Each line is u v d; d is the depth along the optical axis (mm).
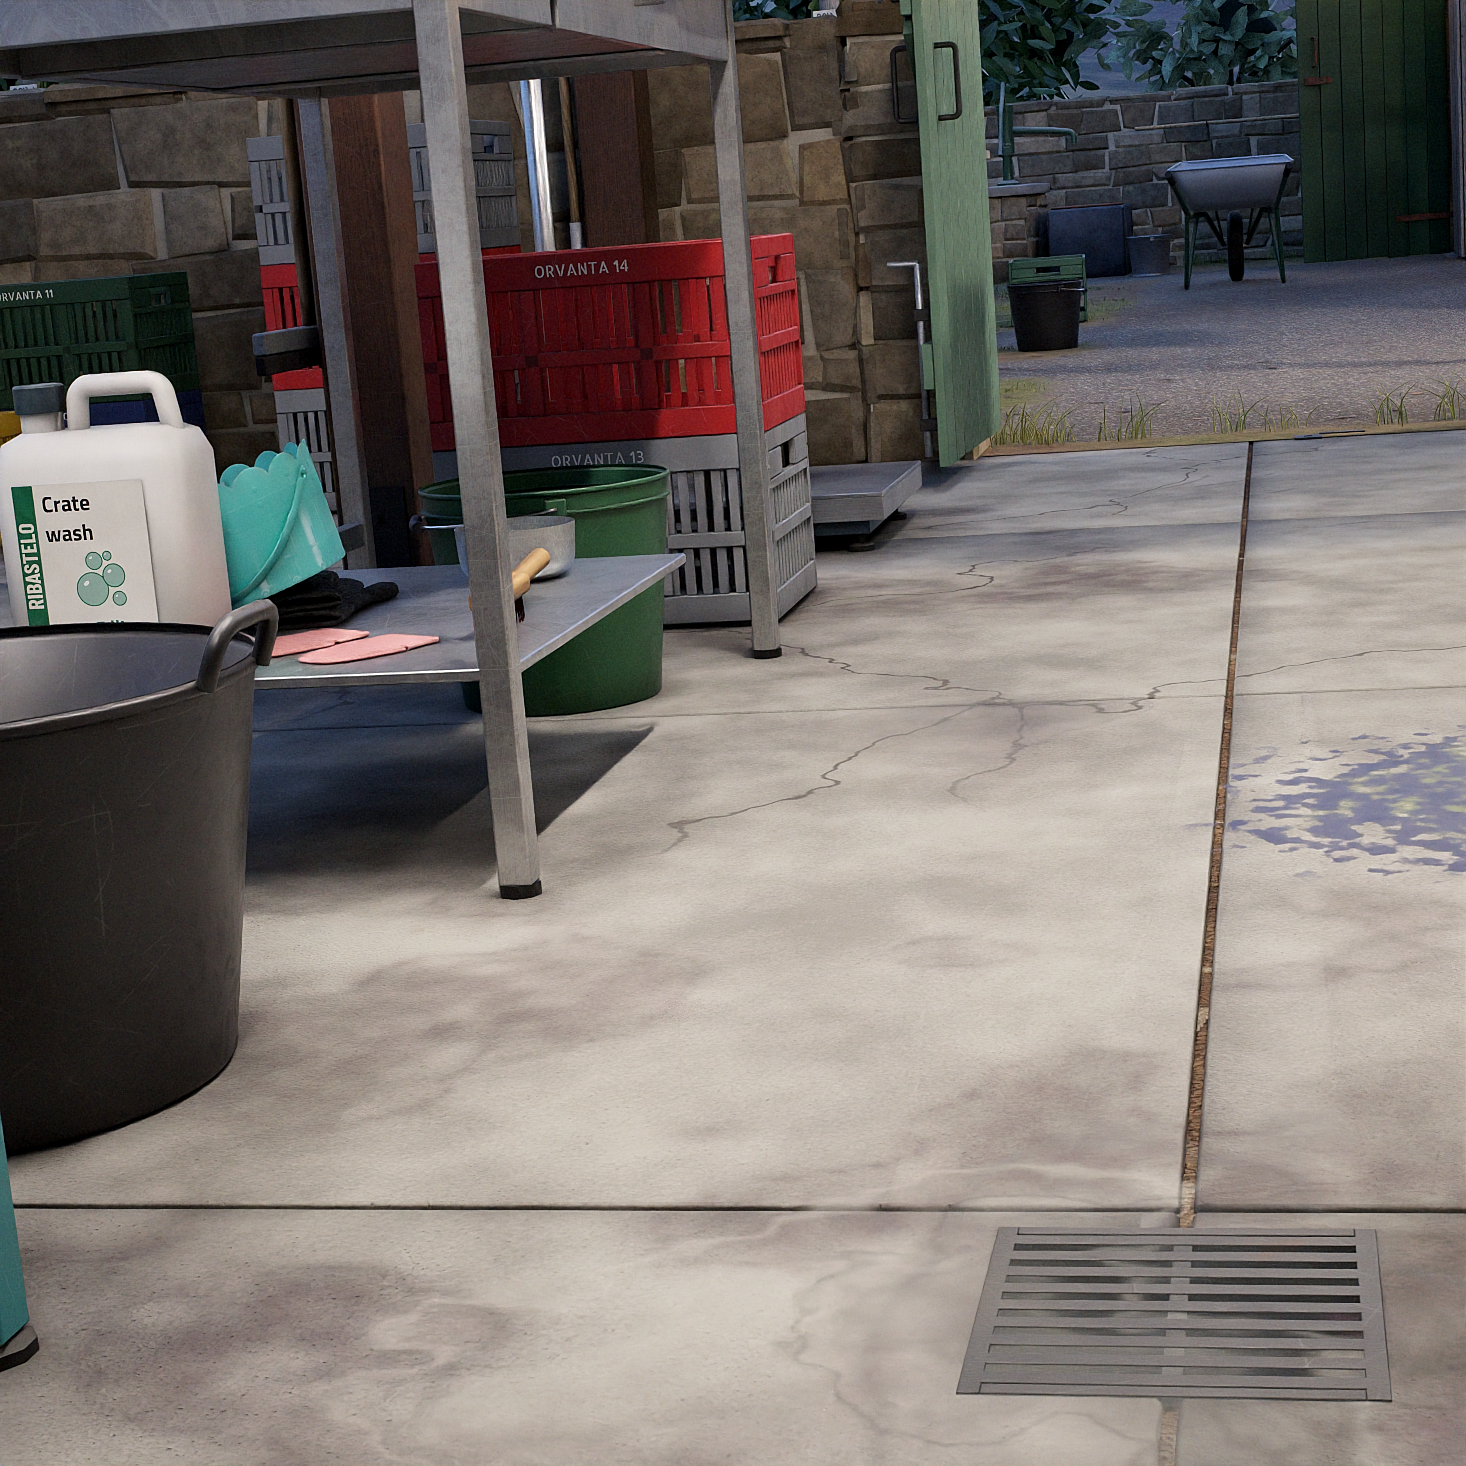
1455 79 14608
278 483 2615
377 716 3297
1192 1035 1836
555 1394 1348
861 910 2222
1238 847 2329
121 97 6149
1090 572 4046
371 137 4064
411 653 2422
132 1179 1710
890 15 5727
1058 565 4147
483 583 2293
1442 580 3709
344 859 2549
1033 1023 1886
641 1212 1586
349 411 3541
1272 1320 1366
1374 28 14884
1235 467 5325
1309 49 14838
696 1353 1384
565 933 2222
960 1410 1295
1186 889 2208
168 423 2432
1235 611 3620
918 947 2099
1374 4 14858
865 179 5829
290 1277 1528
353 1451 1302
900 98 5763
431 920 2298
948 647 3476
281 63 2773
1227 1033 1831
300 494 2631
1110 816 2482
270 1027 2020
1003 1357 1347
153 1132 1799
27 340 6144
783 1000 1987
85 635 2111
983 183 5747
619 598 2687
